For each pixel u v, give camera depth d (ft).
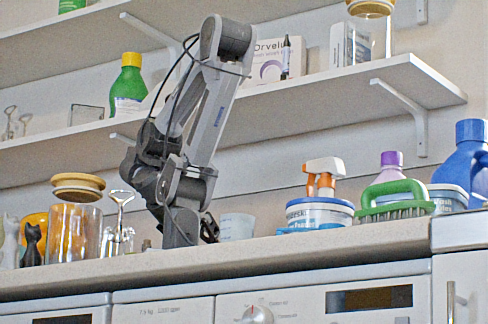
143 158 7.076
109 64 9.864
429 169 7.704
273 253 5.649
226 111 6.504
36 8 10.651
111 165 9.401
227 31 6.461
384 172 6.784
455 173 6.412
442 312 5.037
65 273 6.449
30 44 9.587
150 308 6.152
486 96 7.595
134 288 6.558
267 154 8.586
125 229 7.235
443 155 7.707
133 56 9.149
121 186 9.379
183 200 6.571
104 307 6.355
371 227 5.363
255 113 8.078
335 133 8.275
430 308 5.191
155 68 9.525
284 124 8.271
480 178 6.428
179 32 9.223
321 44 8.575
